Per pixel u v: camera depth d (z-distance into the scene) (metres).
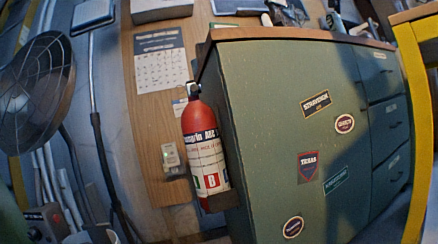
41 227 0.172
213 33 0.398
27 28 0.474
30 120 0.253
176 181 0.889
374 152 0.531
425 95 0.120
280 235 0.431
